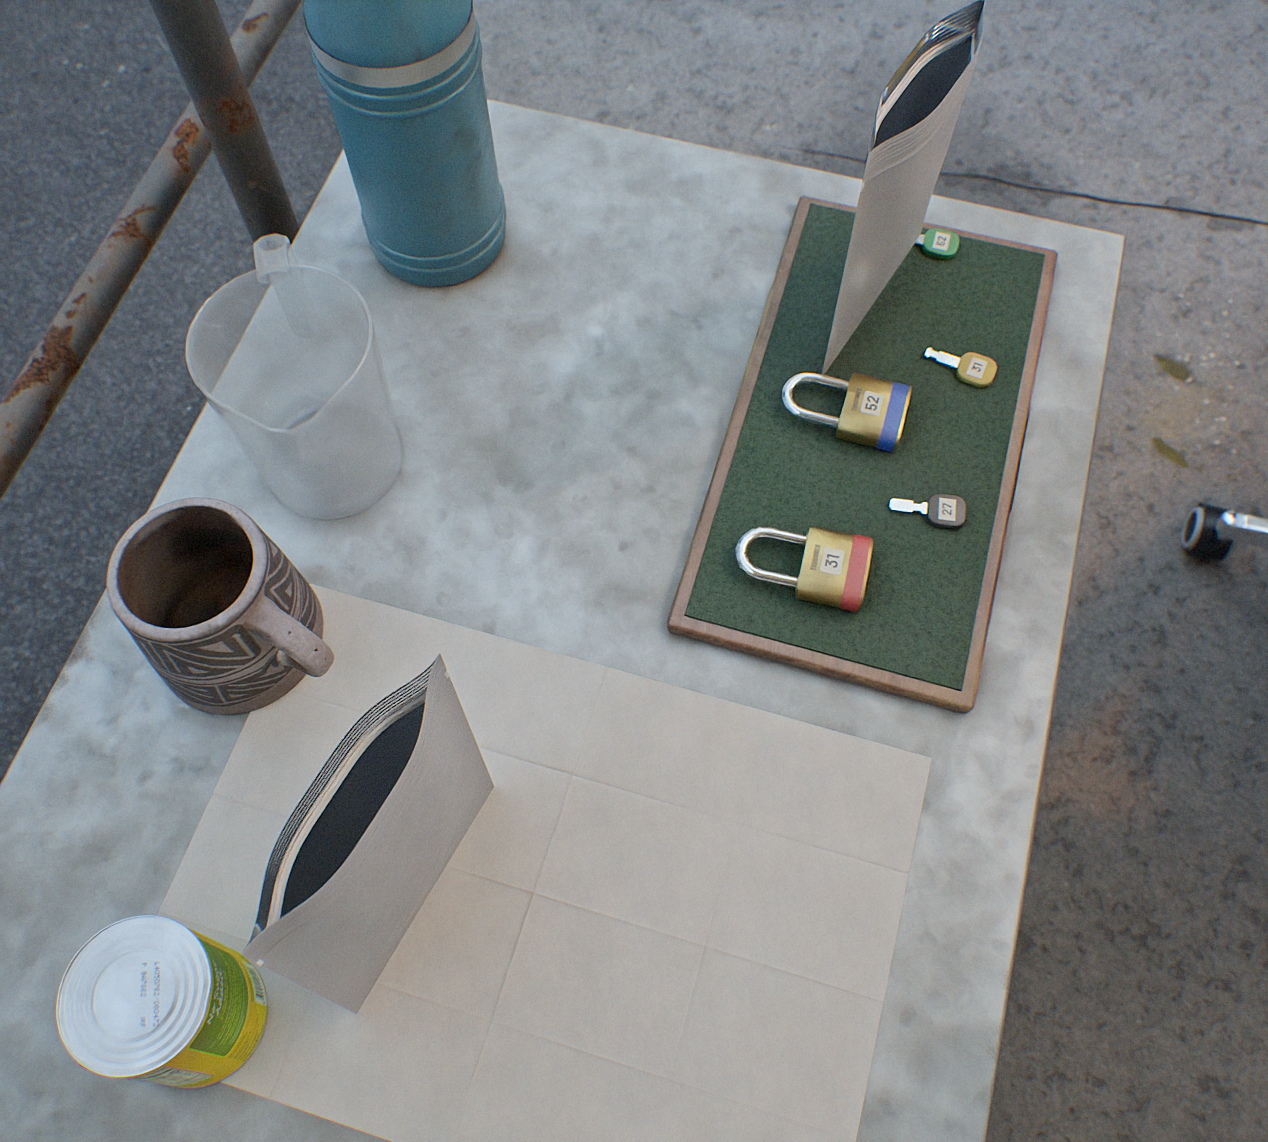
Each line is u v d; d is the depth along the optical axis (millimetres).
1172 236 1643
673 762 753
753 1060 676
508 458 852
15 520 1479
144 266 1651
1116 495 1468
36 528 1473
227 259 1654
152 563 743
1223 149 1711
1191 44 1803
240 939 710
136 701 776
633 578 809
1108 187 1683
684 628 781
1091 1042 1197
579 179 966
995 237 918
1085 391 869
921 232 919
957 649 769
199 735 766
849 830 732
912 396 854
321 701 774
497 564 816
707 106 1763
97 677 784
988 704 766
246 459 855
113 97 1793
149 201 1125
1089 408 863
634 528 826
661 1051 679
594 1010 689
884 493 820
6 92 1801
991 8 1844
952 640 772
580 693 774
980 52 1803
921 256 909
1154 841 1283
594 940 706
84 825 741
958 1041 679
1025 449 849
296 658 699
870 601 784
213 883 724
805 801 740
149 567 743
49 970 704
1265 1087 1176
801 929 707
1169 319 1582
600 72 1797
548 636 792
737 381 878
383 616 800
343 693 776
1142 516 1455
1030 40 1812
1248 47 1799
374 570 815
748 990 693
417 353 893
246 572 805
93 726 769
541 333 900
